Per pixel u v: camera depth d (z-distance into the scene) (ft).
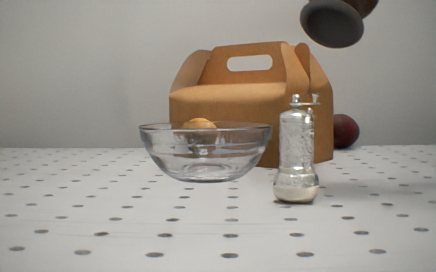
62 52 3.548
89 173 2.366
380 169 2.340
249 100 2.541
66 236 1.270
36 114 3.589
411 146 3.343
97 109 3.560
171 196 1.808
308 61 2.559
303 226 1.354
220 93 2.697
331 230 1.300
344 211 1.511
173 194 1.845
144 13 3.496
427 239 1.162
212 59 2.994
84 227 1.366
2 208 1.581
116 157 2.998
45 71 3.564
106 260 1.082
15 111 3.597
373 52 3.422
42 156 3.068
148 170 2.456
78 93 3.560
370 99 3.446
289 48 2.592
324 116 2.665
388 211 1.482
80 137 3.581
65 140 3.589
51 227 1.358
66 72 3.556
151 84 3.526
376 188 1.864
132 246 1.192
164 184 2.059
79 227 1.365
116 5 3.503
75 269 1.016
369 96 3.445
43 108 3.583
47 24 3.541
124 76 3.533
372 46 3.420
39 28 3.546
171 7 3.483
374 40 3.416
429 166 2.381
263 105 2.482
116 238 1.261
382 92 3.437
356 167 2.430
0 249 1.133
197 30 3.483
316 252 1.118
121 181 2.138
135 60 3.522
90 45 3.533
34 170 2.461
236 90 2.649
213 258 1.099
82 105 3.564
